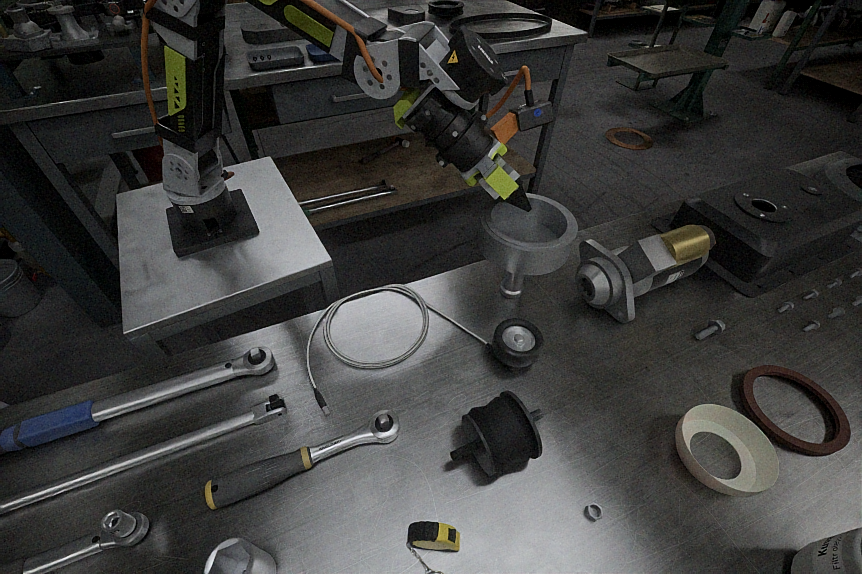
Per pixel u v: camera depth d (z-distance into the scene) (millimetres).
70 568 343
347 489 393
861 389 476
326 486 395
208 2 443
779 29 3359
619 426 442
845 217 610
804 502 388
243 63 1232
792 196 644
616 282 512
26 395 1363
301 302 1679
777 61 4061
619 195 2270
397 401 460
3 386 1385
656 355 508
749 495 377
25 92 1047
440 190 1817
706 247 504
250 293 632
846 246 661
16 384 1391
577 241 664
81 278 1391
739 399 466
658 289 589
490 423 374
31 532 362
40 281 1744
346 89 1331
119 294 1586
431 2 1662
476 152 468
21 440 399
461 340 521
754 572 348
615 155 2596
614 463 414
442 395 466
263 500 385
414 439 429
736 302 573
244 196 775
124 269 651
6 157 1131
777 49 4364
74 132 1102
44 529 364
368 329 532
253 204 782
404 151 2066
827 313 560
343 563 351
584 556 356
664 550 360
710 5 4897
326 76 1249
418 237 1985
